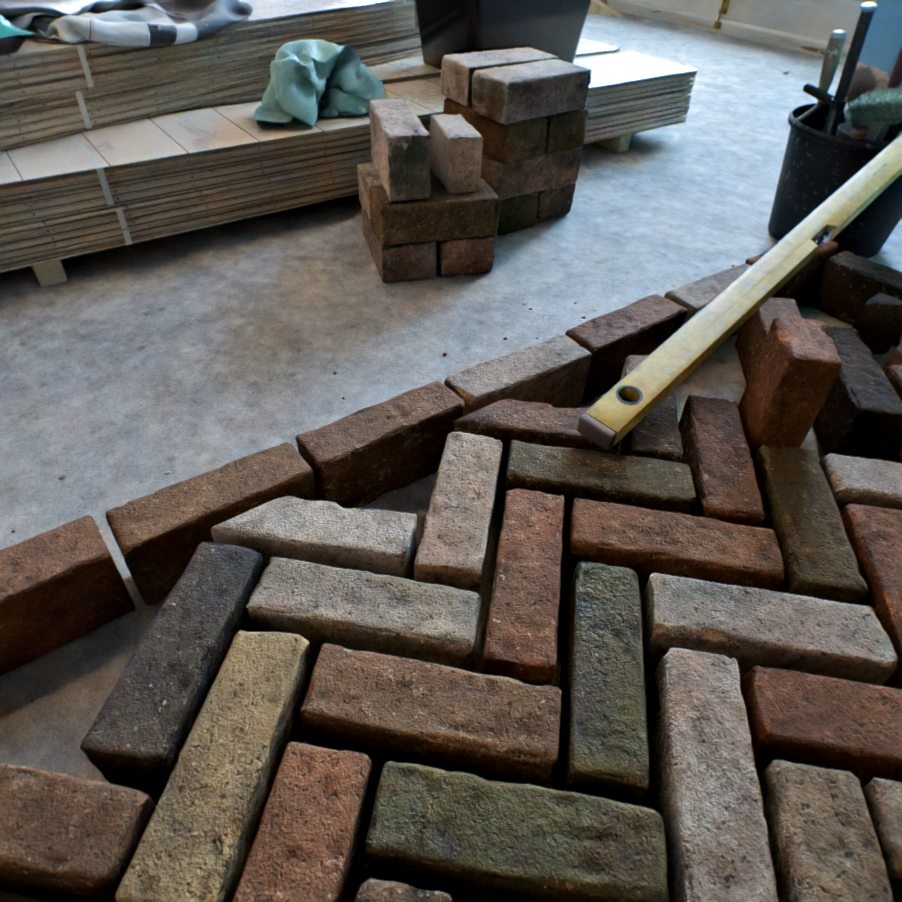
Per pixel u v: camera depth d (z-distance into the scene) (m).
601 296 1.344
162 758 0.535
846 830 0.508
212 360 1.132
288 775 0.524
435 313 1.273
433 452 0.907
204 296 1.293
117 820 0.496
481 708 0.570
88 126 1.383
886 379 0.963
